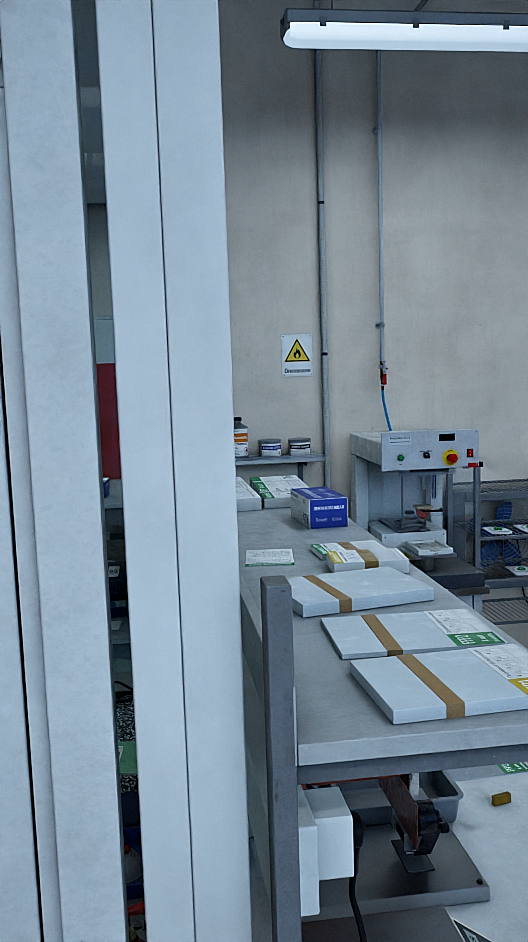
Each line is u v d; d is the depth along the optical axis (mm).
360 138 3956
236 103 3859
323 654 1069
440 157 4019
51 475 783
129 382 794
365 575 1369
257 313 3992
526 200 4103
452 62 3971
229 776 857
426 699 881
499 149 4053
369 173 3982
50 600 797
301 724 867
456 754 864
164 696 837
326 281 4018
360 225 4007
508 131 4048
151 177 773
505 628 4372
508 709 881
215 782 856
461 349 4152
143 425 801
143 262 782
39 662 816
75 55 761
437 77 3970
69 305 766
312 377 4067
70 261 761
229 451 815
